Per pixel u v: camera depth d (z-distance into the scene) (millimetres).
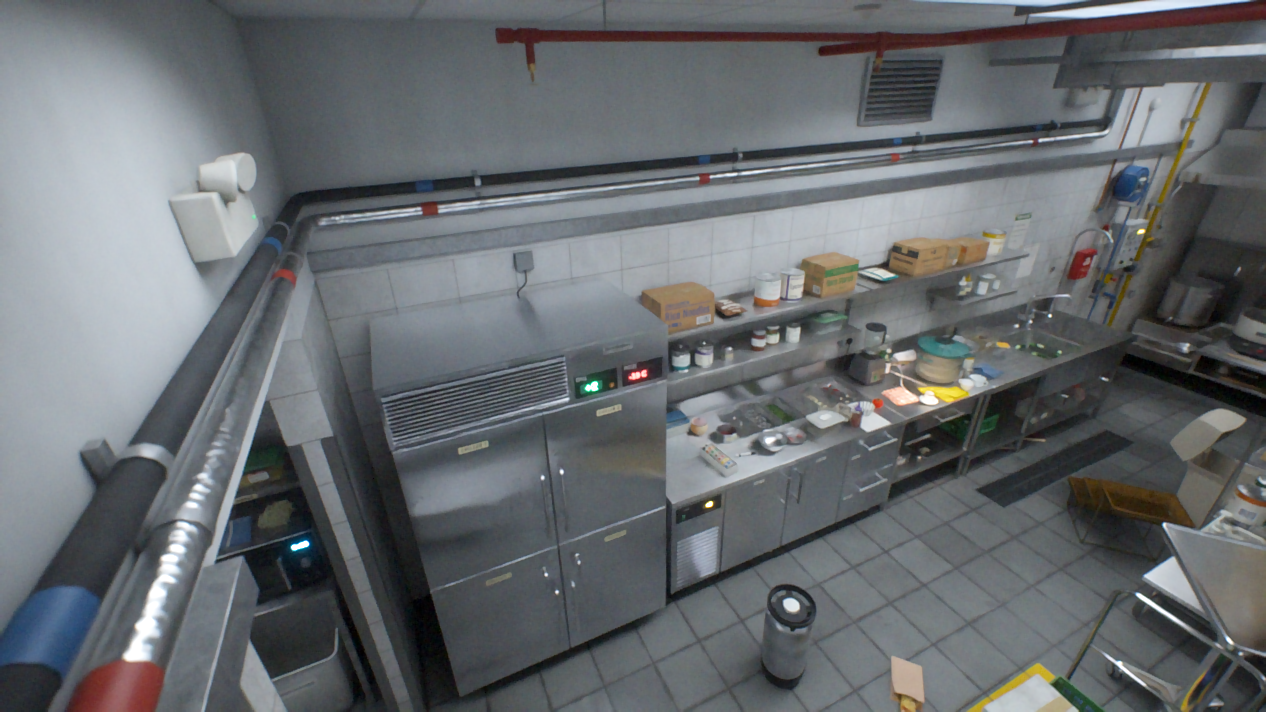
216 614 697
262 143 1890
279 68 2026
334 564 2172
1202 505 3666
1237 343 5190
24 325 525
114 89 835
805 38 1951
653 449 2594
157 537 604
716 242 3189
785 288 3307
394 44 2147
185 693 606
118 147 804
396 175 2335
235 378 941
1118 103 4202
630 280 3043
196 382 752
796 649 2664
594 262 2903
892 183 3537
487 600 2526
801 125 3116
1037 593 3309
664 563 2980
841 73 3090
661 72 2647
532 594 2638
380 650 2450
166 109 1038
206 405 909
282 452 2436
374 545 2327
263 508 2498
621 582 2887
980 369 4056
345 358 2550
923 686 2825
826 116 3165
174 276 899
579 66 2475
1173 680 2815
